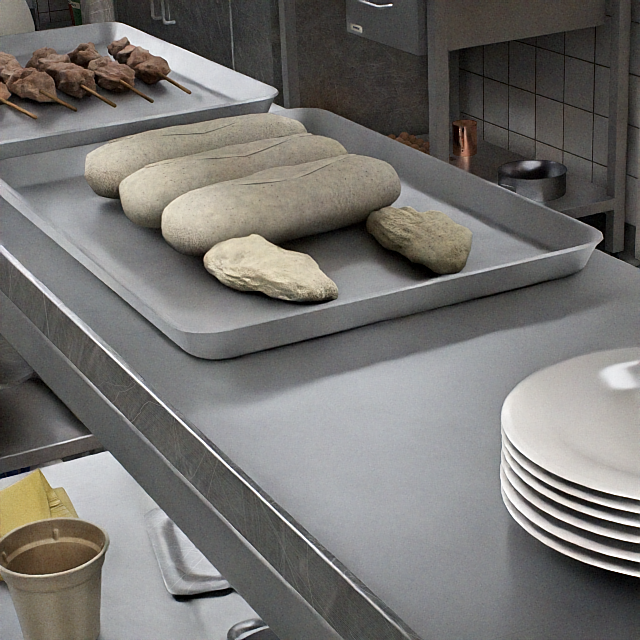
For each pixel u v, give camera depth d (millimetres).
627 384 596
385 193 876
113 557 1405
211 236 820
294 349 730
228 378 703
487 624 511
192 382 701
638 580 531
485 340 730
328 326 737
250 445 639
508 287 782
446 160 4232
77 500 1508
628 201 4611
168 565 1379
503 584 533
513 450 549
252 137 958
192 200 828
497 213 879
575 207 4492
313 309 725
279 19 4906
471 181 905
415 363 709
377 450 630
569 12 4328
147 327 764
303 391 686
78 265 853
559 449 539
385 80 5212
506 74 5045
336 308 732
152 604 1329
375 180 872
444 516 578
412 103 5289
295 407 671
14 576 1222
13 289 795
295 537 524
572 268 796
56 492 1521
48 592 1230
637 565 520
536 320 750
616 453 545
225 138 951
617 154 4501
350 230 878
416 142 5017
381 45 5162
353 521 577
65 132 1042
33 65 1251
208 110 1088
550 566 542
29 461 2700
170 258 848
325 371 705
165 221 832
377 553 555
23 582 1226
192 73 1241
